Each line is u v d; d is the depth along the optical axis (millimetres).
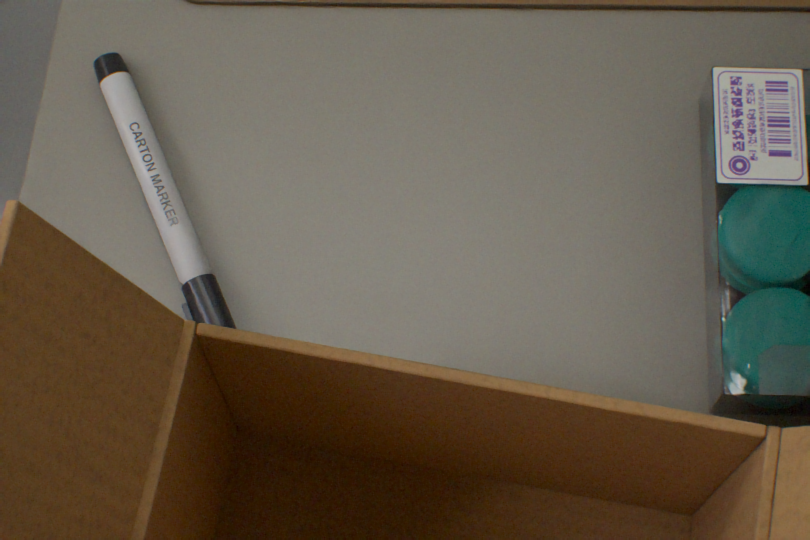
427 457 543
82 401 402
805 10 621
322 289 584
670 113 607
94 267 404
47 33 1370
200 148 603
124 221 593
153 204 584
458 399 461
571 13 621
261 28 619
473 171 600
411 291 584
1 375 371
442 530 551
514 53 616
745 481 459
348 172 600
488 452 518
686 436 452
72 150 603
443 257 588
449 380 444
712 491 510
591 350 577
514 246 590
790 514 422
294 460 559
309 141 604
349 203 595
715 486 503
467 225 592
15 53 1364
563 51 616
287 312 582
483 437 500
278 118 607
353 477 557
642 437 462
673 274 586
